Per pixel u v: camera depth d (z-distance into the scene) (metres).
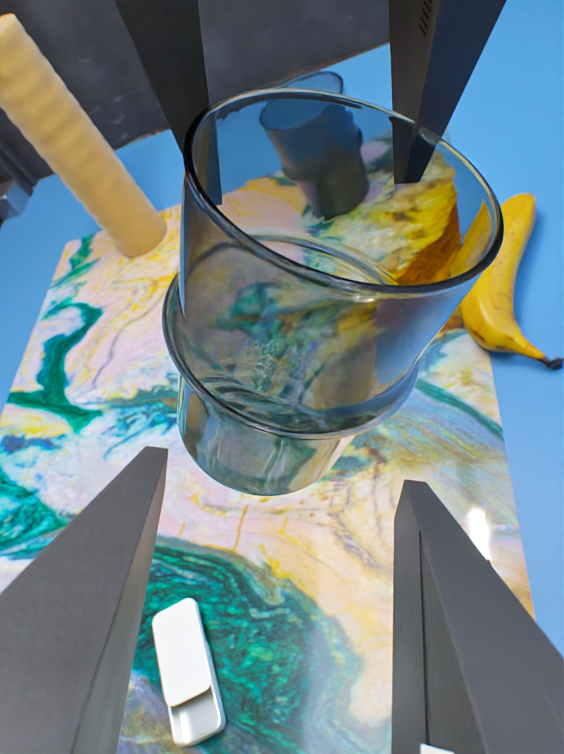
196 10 0.139
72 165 0.602
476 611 0.105
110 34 0.763
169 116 0.160
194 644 0.390
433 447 0.412
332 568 0.394
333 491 0.425
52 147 0.586
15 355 0.689
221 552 0.434
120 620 0.099
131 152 0.861
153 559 0.454
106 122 0.858
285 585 0.400
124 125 0.863
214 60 0.780
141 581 0.120
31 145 0.892
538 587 0.339
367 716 0.337
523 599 0.338
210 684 0.383
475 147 0.568
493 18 0.150
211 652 0.395
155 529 0.132
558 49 0.600
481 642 0.099
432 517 0.127
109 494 0.119
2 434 0.615
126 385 0.579
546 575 0.341
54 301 0.718
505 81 0.606
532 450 0.384
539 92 0.575
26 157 0.910
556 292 0.443
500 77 0.612
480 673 0.093
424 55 0.159
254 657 0.382
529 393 0.407
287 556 0.411
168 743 0.373
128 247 0.685
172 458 0.503
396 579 0.134
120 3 0.135
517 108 0.575
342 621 0.372
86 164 0.606
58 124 0.573
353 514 0.409
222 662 0.388
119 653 0.103
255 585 0.409
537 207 0.496
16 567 0.506
